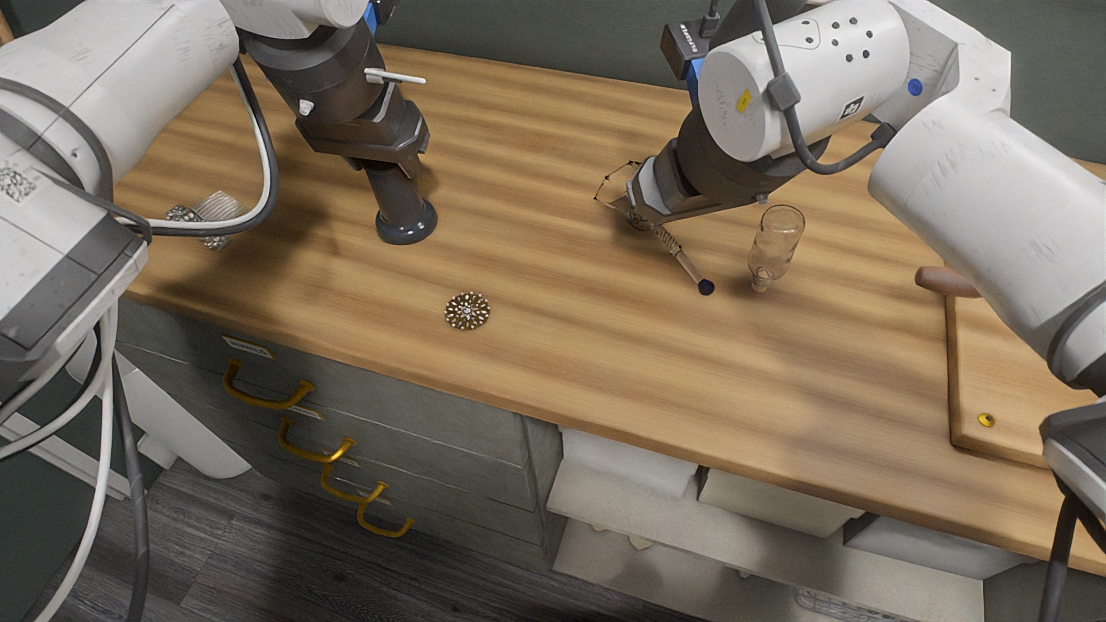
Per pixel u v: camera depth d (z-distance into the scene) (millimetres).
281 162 776
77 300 232
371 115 509
